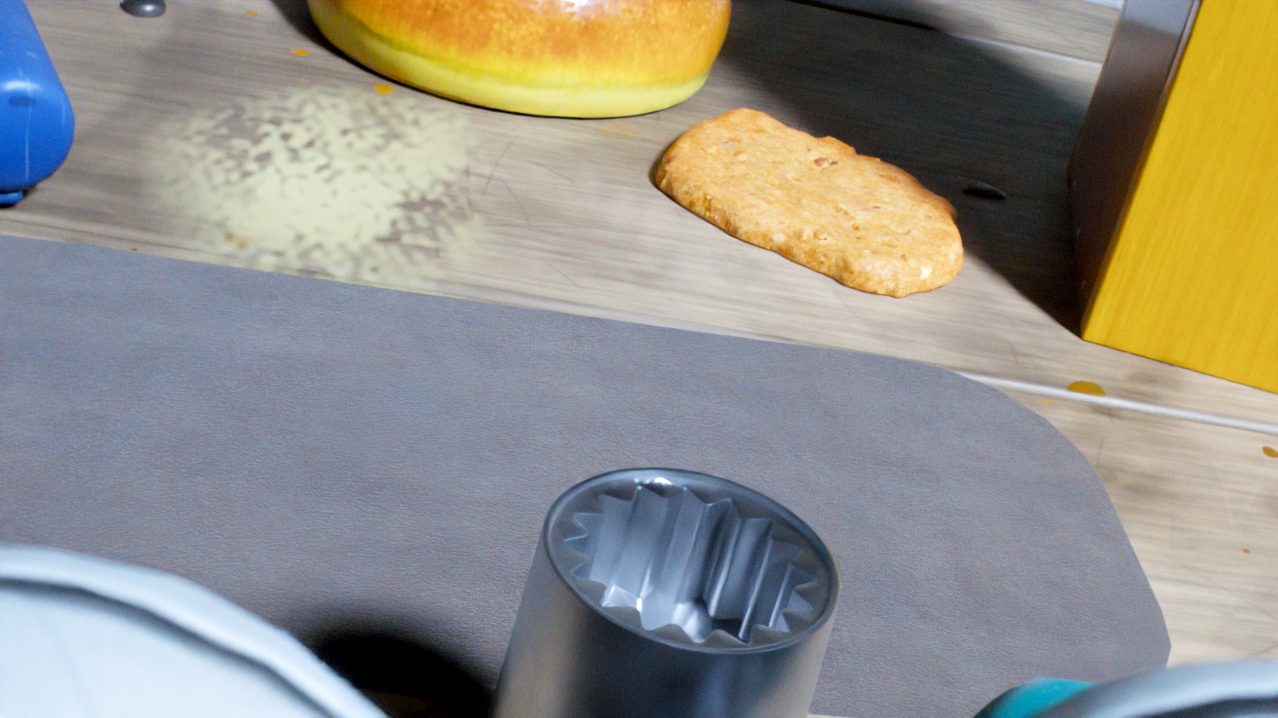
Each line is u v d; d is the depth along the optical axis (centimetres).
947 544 26.2
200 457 24.2
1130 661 24.5
